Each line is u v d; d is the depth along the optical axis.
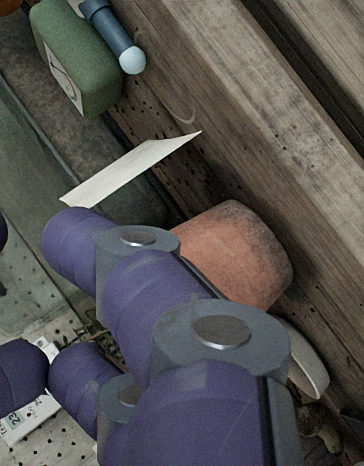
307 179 0.194
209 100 0.221
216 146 0.250
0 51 0.436
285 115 0.198
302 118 0.199
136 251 0.097
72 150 0.430
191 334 0.068
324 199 0.194
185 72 0.225
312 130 0.198
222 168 0.264
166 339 0.066
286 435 0.053
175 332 0.068
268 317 0.074
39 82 0.436
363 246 0.193
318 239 0.214
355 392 0.314
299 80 0.234
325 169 0.196
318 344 0.318
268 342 0.067
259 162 0.217
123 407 0.115
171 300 0.078
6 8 0.365
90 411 0.120
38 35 0.296
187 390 0.056
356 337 0.250
